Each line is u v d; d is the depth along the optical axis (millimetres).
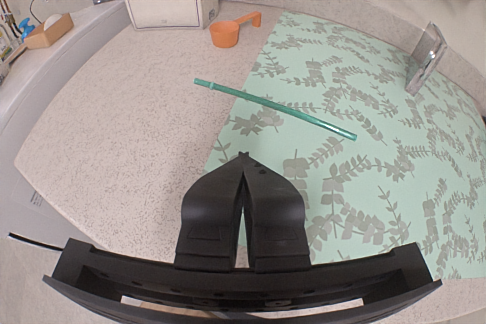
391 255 62
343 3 367
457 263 151
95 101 264
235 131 235
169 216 189
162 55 317
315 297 71
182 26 357
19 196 253
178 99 262
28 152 215
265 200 74
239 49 324
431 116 275
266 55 313
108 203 190
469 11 186
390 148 233
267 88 272
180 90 271
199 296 59
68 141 227
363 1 340
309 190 204
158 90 272
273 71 292
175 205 194
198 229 71
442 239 171
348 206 196
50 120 248
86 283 52
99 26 357
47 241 343
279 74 289
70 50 307
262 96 264
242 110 251
